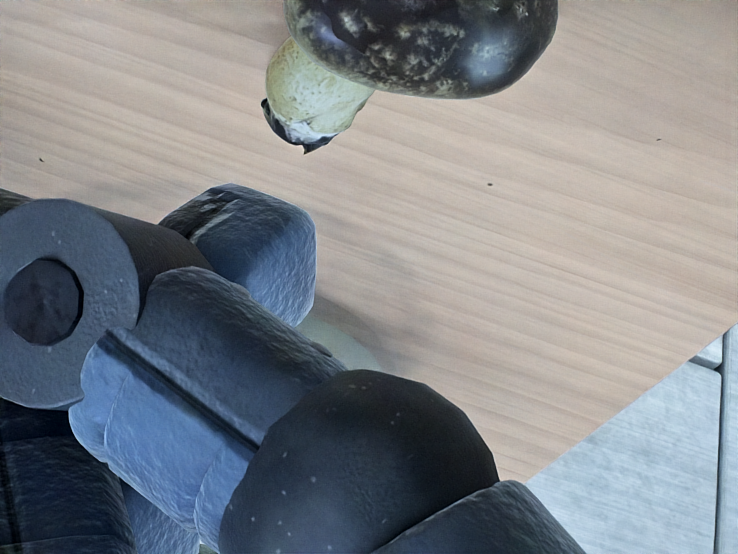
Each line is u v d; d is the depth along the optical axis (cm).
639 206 34.2
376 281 37.3
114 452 16.1
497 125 32.8
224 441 15.5
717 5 29.5
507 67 27.1
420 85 26.9
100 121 34.1
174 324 15.9
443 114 32.7
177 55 32.2
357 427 15.2
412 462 15.1
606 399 40.0
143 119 33.9
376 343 39.2
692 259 35.3
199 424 15.6
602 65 31.1
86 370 16.0
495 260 36.2
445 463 15.2
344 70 26.7
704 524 66.2
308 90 30.0
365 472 15.0
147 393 15.7
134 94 33.3
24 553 16.2
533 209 34.7
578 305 37.1
